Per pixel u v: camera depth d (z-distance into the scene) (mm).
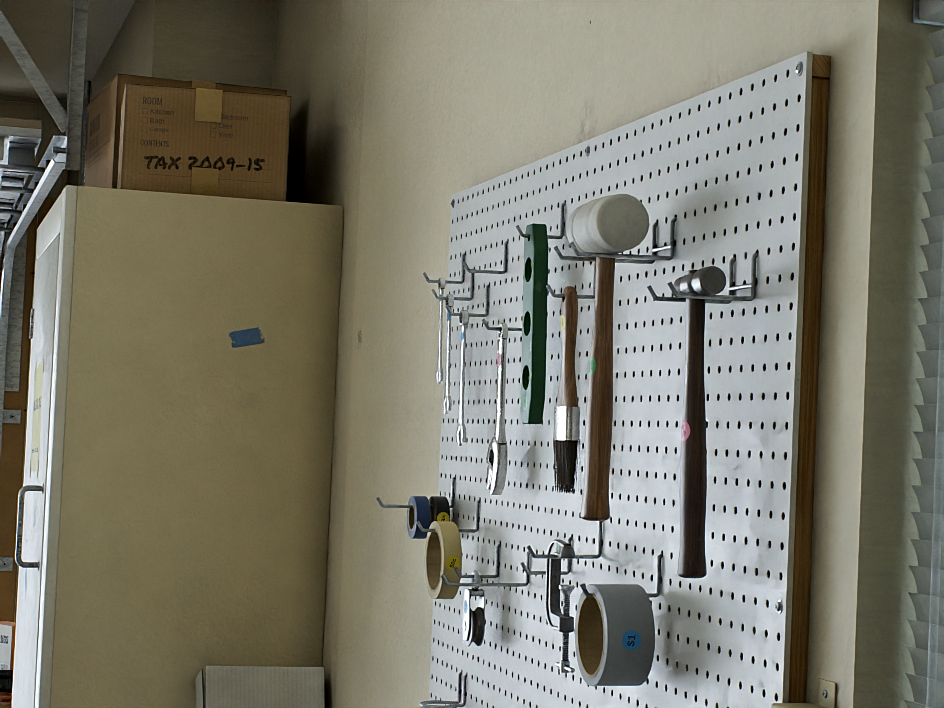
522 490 2418
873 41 1632
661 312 1997
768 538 1719
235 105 3657
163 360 3562
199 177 3639
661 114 2027
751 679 1738
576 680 2187
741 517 1777
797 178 1702
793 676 1682
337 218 3655
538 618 2329
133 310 3550
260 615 3596
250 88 4008
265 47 4509
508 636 2441
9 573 6386
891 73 1629
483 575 2488
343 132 3707
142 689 3536
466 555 2645
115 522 3531
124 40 5126
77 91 4120
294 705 3504
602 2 2303
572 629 2087
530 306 2290
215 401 3585
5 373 6397
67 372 3516
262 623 3597
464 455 2680
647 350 2029
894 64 1630
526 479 2404
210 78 4474
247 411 3600
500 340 2420
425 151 3086
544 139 2492
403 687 3037
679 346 1947
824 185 1703
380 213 3368
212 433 3582
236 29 4493
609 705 2081
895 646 1615
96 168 4141
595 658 1967
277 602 3605
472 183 2810
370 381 3372
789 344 1699
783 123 1736
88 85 6089
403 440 3122
